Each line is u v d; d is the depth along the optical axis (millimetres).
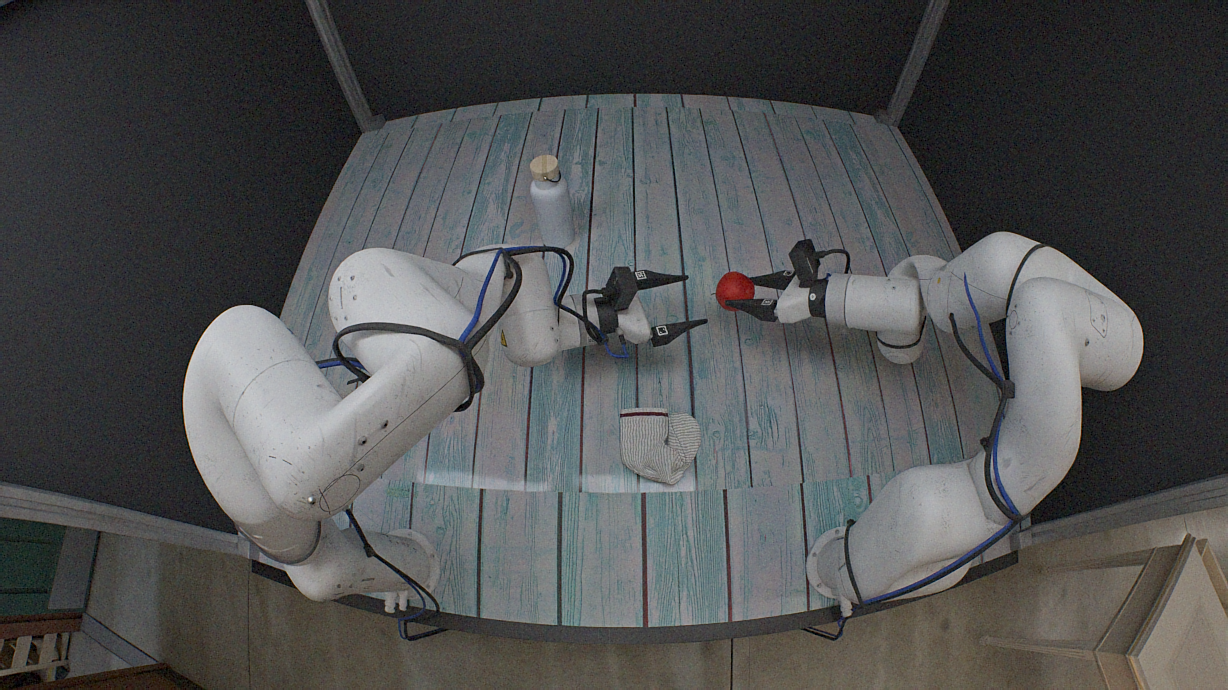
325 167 993
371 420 232
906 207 1003
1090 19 359
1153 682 418
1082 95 439
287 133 796
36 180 211
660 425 755
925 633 1197
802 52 1017
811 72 1074
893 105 1105
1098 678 912
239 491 231
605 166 1033
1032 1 470
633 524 689
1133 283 409
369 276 281
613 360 813
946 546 296
